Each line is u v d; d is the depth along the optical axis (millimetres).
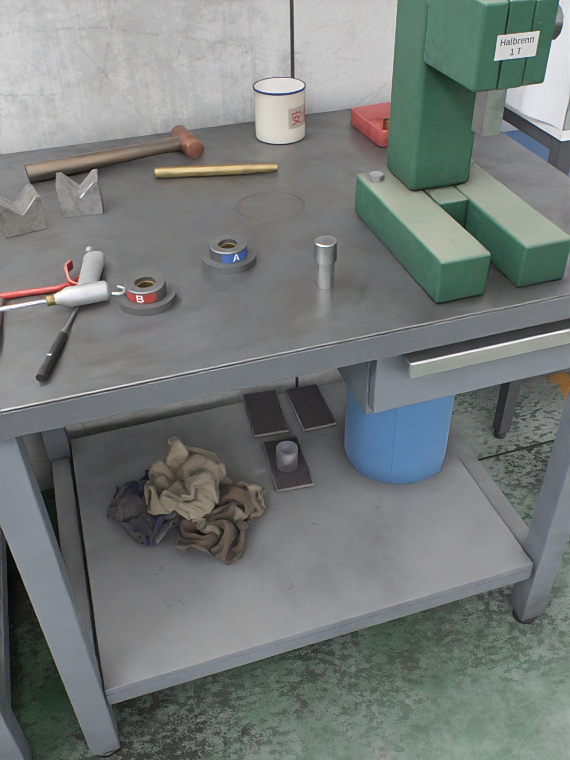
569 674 1426
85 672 1147
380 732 1346
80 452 1645
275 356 837
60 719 1376
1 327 886
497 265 963
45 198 1161
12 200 1157
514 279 931
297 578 1375
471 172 1062
